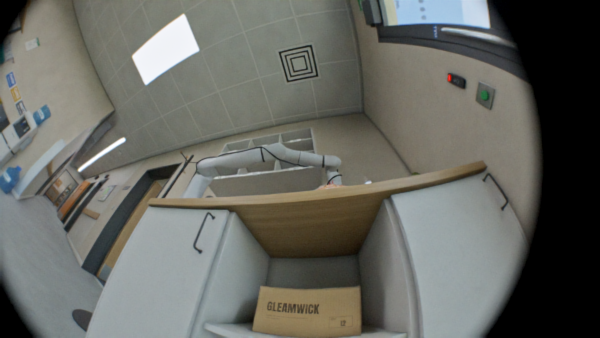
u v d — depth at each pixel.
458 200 0.228
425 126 0.654
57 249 0.828
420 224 0.260
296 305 0.334
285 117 2.081
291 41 1.444
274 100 1.956
